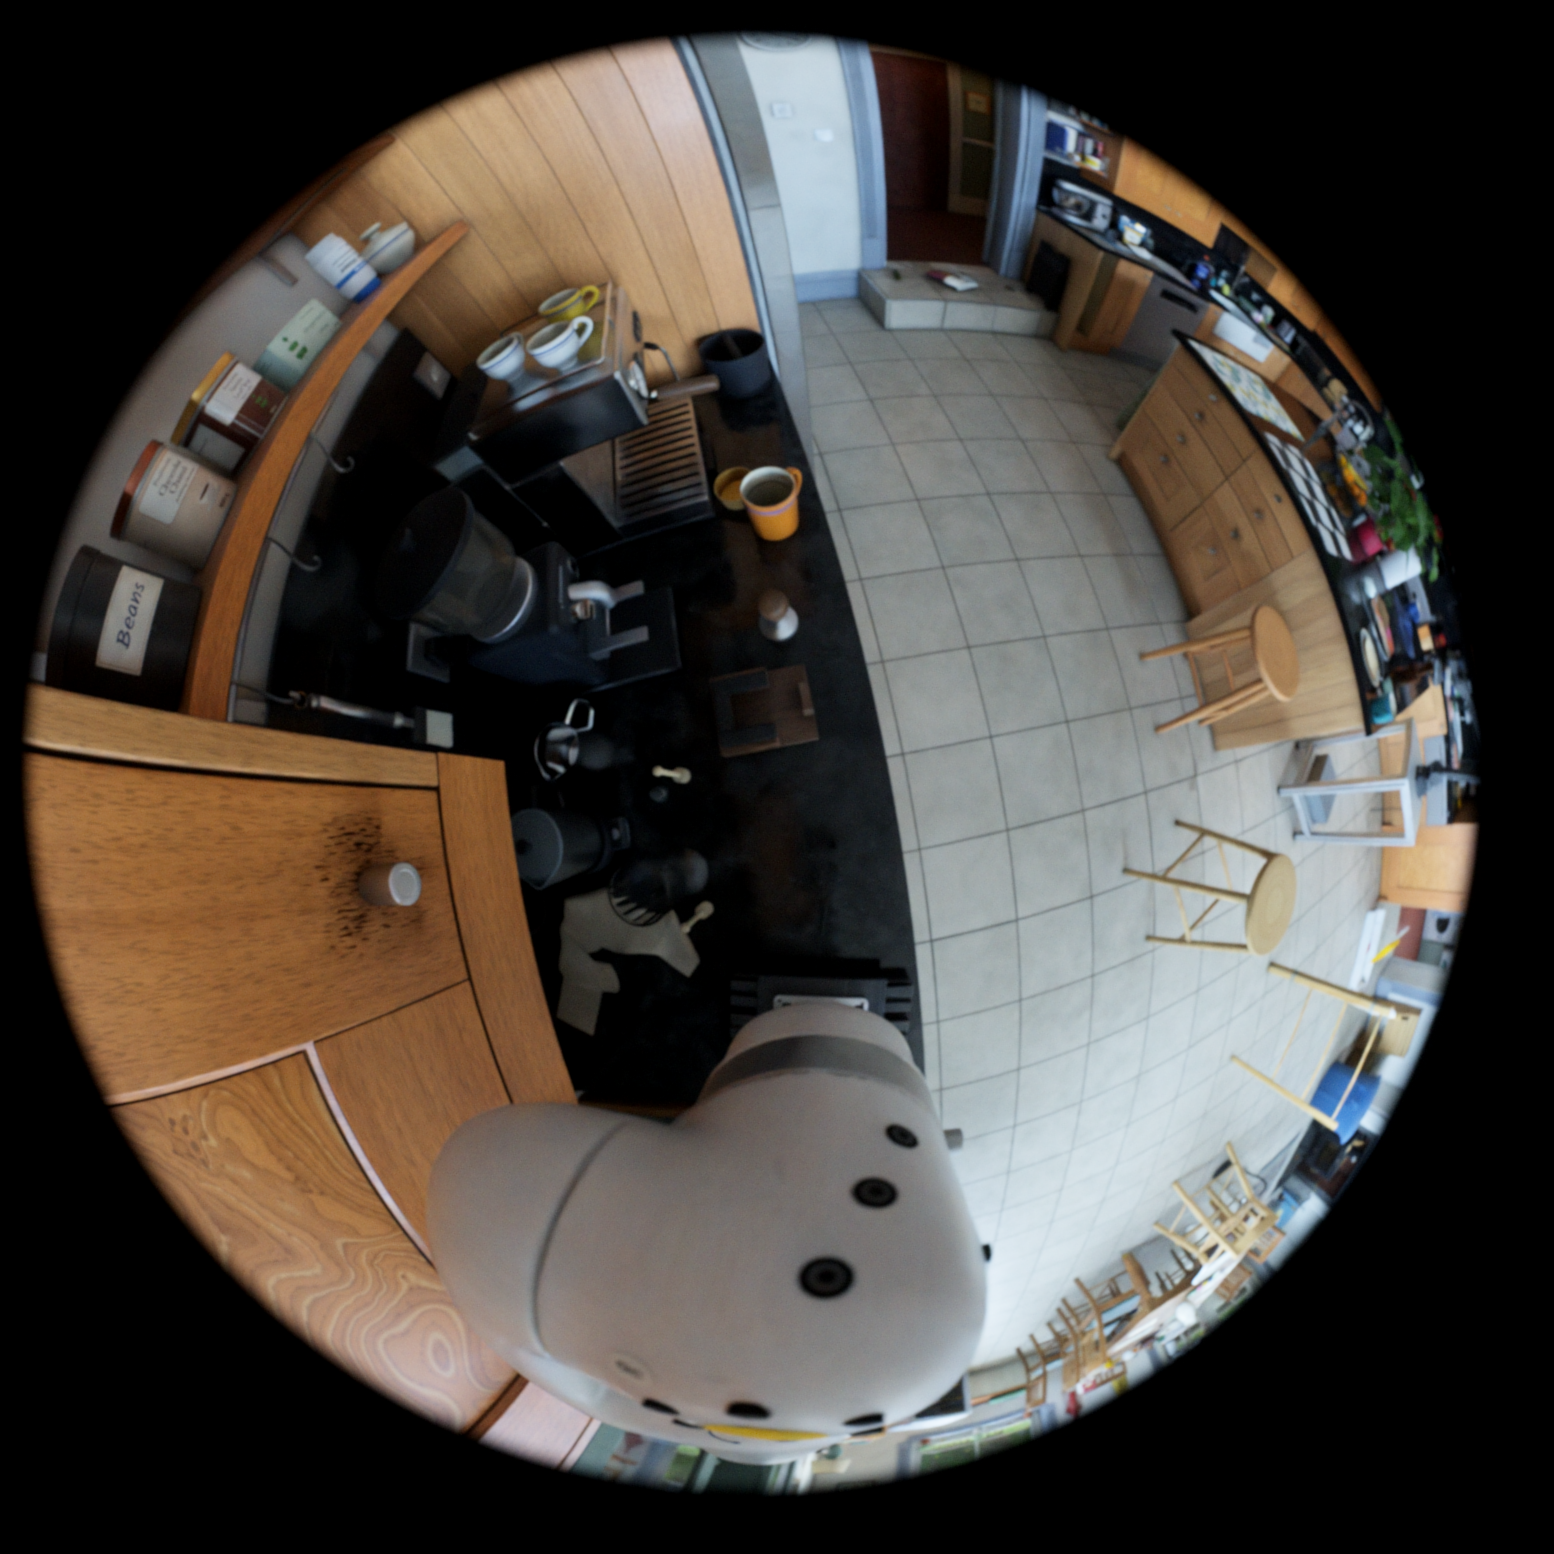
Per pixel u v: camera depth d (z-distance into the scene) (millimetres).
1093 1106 1188
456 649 583
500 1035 211
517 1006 234
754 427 698
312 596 336
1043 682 1412
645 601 677
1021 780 1404
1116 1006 1237
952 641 1484
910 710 1494
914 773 1475
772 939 622
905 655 1510
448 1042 171
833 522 1594
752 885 634
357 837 154
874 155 587
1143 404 960
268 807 107
